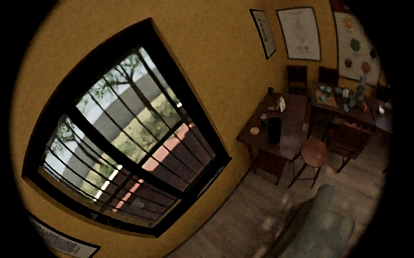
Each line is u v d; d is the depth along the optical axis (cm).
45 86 13.3
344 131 47.7
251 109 110.2
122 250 51.9
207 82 67.4
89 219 37.1
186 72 56.9
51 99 18.6
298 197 92.3
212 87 70.9
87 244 27.5
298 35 98.3
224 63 71.6
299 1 48.4
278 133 67.4
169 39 44.8
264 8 89.1
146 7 30.1
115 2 19.4
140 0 26.1
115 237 47.5
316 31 67.3
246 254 74.5
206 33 55.6
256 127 94.3
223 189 120.5
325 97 76.3
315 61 107.1
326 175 82.4
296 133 70.0
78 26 14.4
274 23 113.2
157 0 30.8
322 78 109.4
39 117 13.9
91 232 33.8
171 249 99.5
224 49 67.9
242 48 79.3
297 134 69.0
